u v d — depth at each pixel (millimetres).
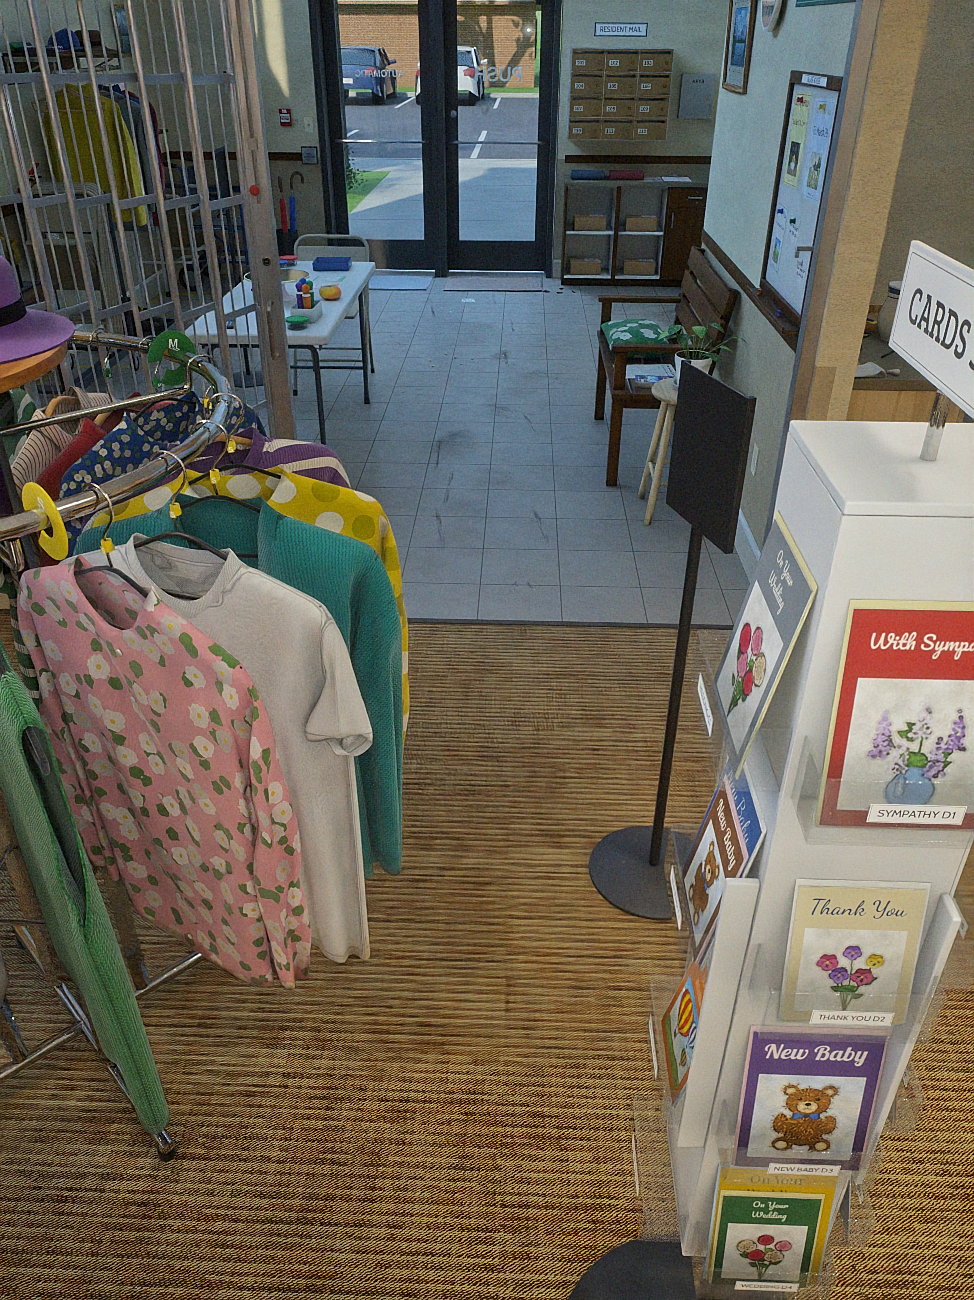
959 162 4640
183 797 1313
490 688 3139
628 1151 1842
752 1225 1094
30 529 1058
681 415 1923
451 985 2161
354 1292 1634
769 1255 1110
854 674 709
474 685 3153
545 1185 1787
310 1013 2097
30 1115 1897
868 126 2651
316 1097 1932
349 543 1359
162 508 1364
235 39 2627
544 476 4640
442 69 7587
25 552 1524
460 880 2428
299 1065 1992
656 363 4646
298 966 1368
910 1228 1726
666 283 8111
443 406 5500
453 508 4324
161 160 6473
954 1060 2009
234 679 1106
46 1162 1819
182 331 3063
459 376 5981
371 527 1521
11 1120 1889
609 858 2473
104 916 1100
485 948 2248
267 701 1350
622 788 2727
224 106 7785
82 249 2945
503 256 8506
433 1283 1646
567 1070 1985
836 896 839
